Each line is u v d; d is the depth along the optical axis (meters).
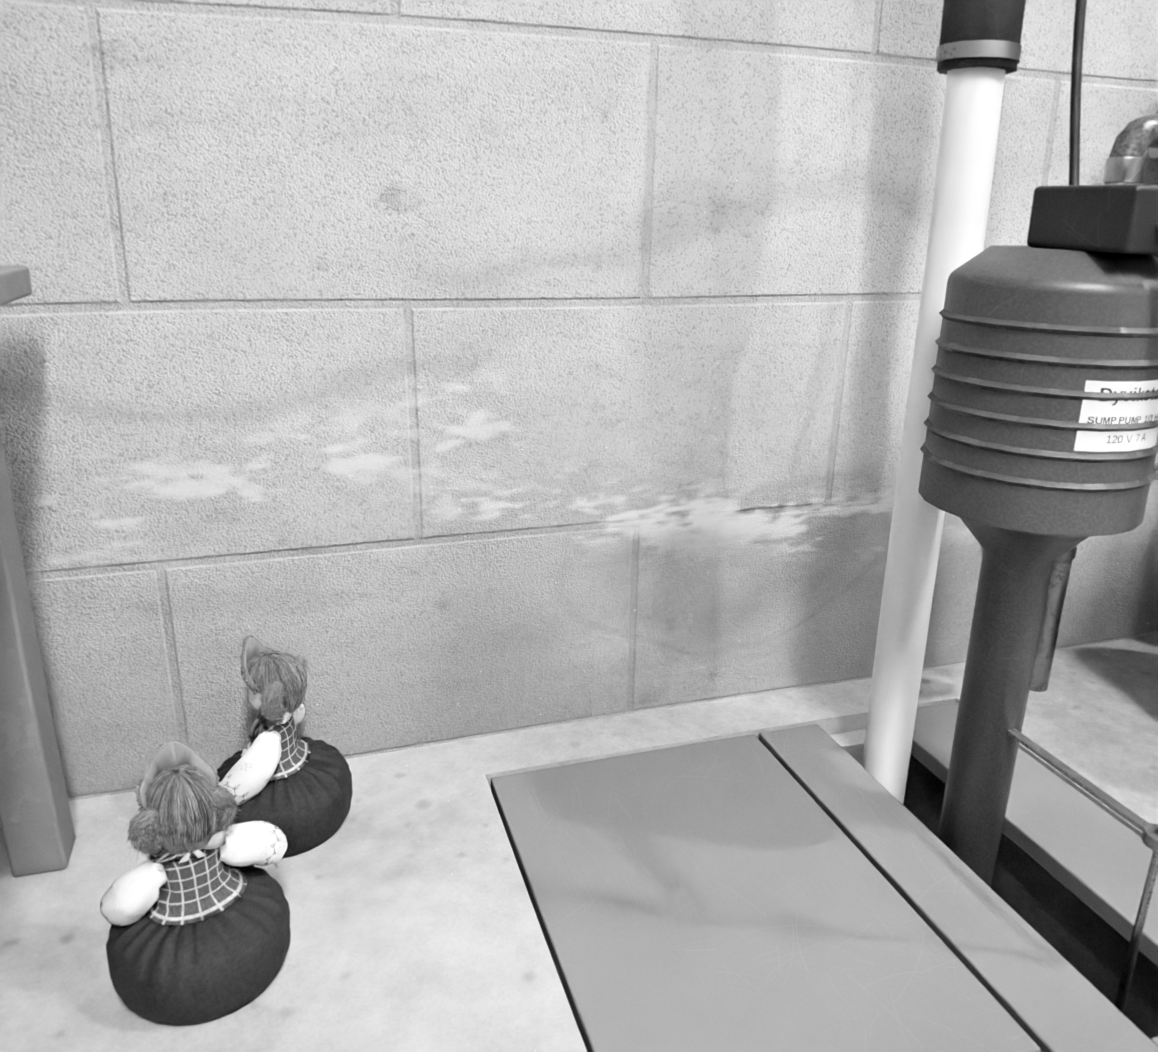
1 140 0.613
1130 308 0.553
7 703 0.633
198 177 0.656
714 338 0.816
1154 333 0.557
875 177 0.816
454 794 0.782
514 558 0.821
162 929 0.556
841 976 0.601
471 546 0.805
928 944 0.628
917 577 0.783
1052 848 0.726
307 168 0.676
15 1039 0.544
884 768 0.843
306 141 0.670
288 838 0.693
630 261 0.771
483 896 0.667
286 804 0.692
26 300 0.646
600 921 0.646
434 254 0.721
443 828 0.739
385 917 0.646
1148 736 0.886
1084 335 0.560
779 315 0.828
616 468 0.825
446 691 0.841
